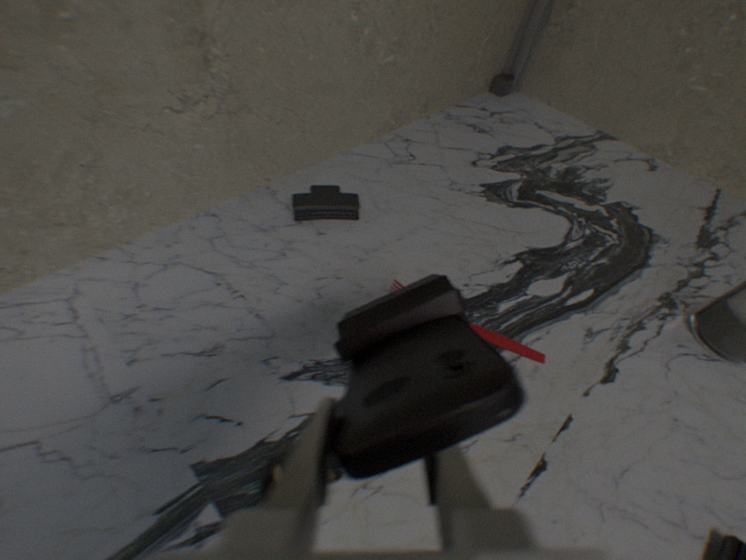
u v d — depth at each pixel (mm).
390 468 101
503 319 441
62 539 268
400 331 191
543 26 762
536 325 442
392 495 311
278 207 518
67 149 344
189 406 336
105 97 339
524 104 828
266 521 73
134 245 445
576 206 605
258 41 406
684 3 605
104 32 310
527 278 489
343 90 537
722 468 359
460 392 102
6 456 295
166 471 302
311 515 92
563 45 759
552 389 391
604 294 487
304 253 469
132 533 275
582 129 784
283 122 498
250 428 330
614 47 700
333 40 472
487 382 103
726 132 649
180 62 365
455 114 758
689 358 438
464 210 563
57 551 263
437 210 555
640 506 329
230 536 70
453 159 650
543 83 824
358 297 436
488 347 135
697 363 435
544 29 768
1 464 292
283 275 443
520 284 480
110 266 422
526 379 394
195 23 353
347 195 512
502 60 806
